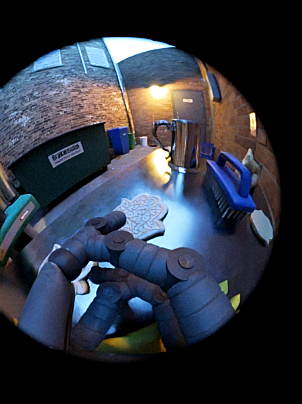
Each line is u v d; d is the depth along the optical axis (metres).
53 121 1.479
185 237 0.094
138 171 0.236
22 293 0.050
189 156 0.169
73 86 1.186
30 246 0.124
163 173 0.207
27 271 0.085
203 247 0.077
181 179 0.177
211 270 0.054
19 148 1.182
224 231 0.076
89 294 0.068
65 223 0.154
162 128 2.637
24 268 0.088
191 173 0.185
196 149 0.154
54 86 0.869
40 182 1.164
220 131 0.582
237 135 0.194
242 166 0.053
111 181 0.225
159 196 0.142
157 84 1.448
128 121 3.039
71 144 1.286
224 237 0.071
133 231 0.107
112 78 1.600
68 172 1.466
